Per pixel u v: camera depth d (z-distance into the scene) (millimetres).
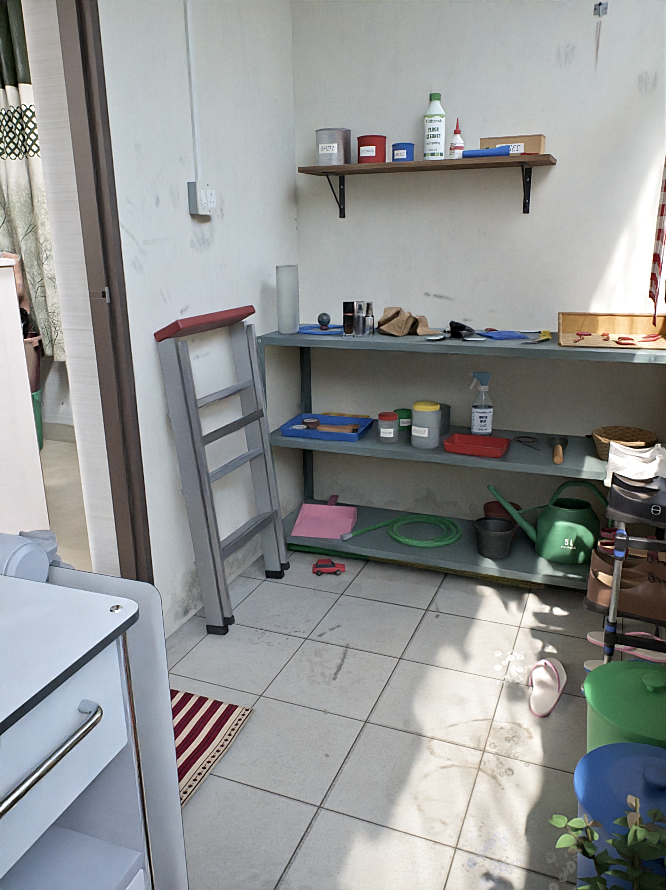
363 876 1375
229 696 1917
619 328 2395
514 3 2292
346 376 2871
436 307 2658
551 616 2290
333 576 2579
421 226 2596
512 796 1564
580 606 2348
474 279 2578
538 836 1460
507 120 2394
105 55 1711
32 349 3912
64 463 3919
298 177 2719
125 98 1792
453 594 2438
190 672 2025
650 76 2209
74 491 3485
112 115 1754
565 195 2391
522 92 2354
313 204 2726
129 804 693
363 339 2397
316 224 2743
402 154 2439
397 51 2463
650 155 2267
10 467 2739
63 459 3990
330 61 2556
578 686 1937
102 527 2129
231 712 1839
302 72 2604
